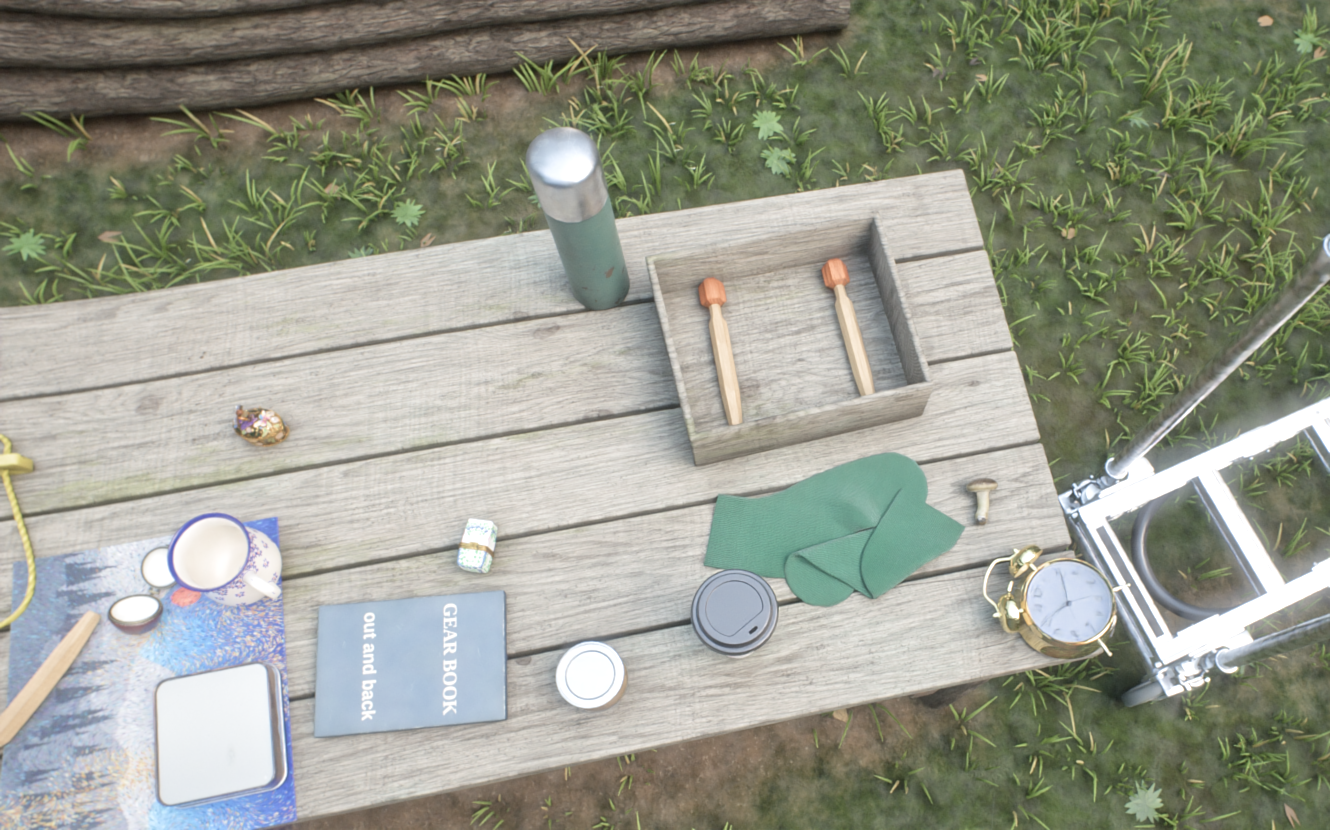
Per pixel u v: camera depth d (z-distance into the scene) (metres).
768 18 2.187
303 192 2.087
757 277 1.253
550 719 1.083
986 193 2.197
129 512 1.120
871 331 1.241
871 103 2.229
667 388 1.209
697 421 1.189
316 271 1.225
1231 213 2.225
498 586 1.123
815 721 1.827
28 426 1.142
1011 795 1.812
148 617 1.051
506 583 1.124
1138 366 2.094
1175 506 2.003
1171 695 1.753
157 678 1.066
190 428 1.154
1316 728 1.887
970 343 1.255
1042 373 2.074
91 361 1.171
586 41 2.145
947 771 1.817
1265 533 1.999
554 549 1.140
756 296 1.245
